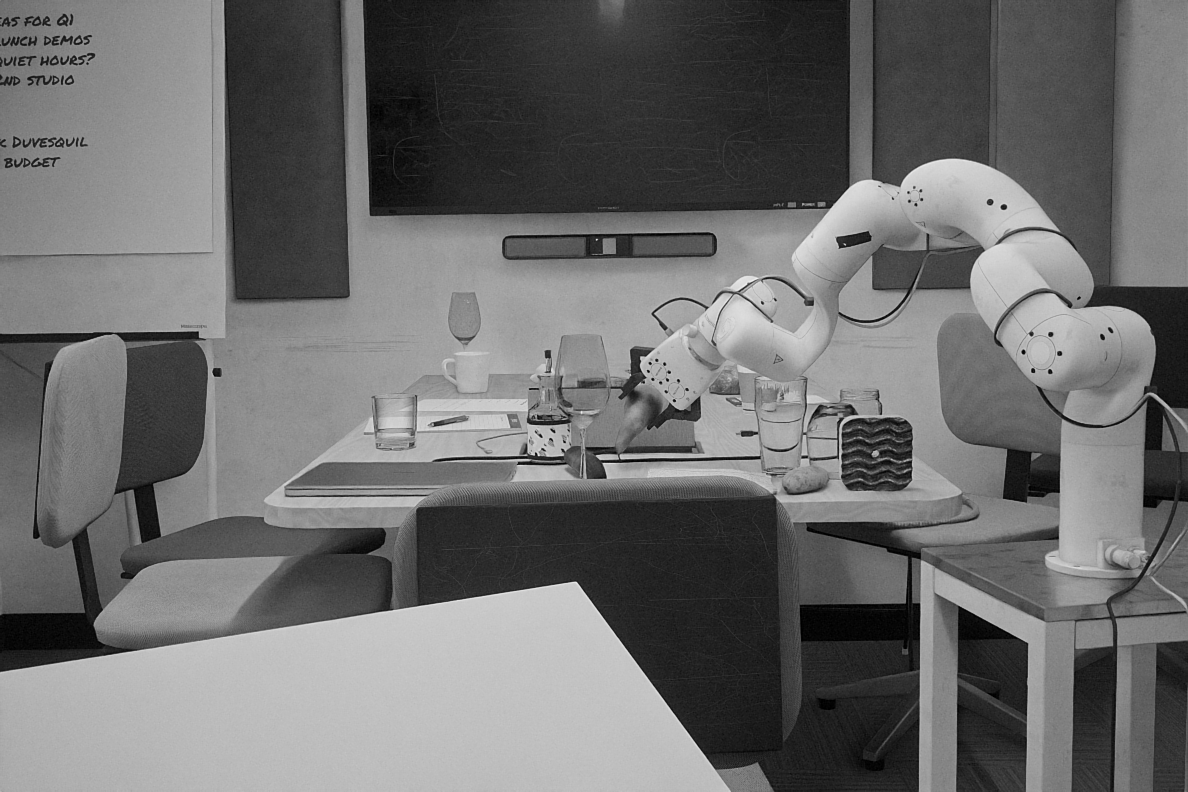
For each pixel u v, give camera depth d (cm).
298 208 387.6
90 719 95.1
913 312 390.4
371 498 211.5
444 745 100.5
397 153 378.9
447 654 108.5
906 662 379.4
